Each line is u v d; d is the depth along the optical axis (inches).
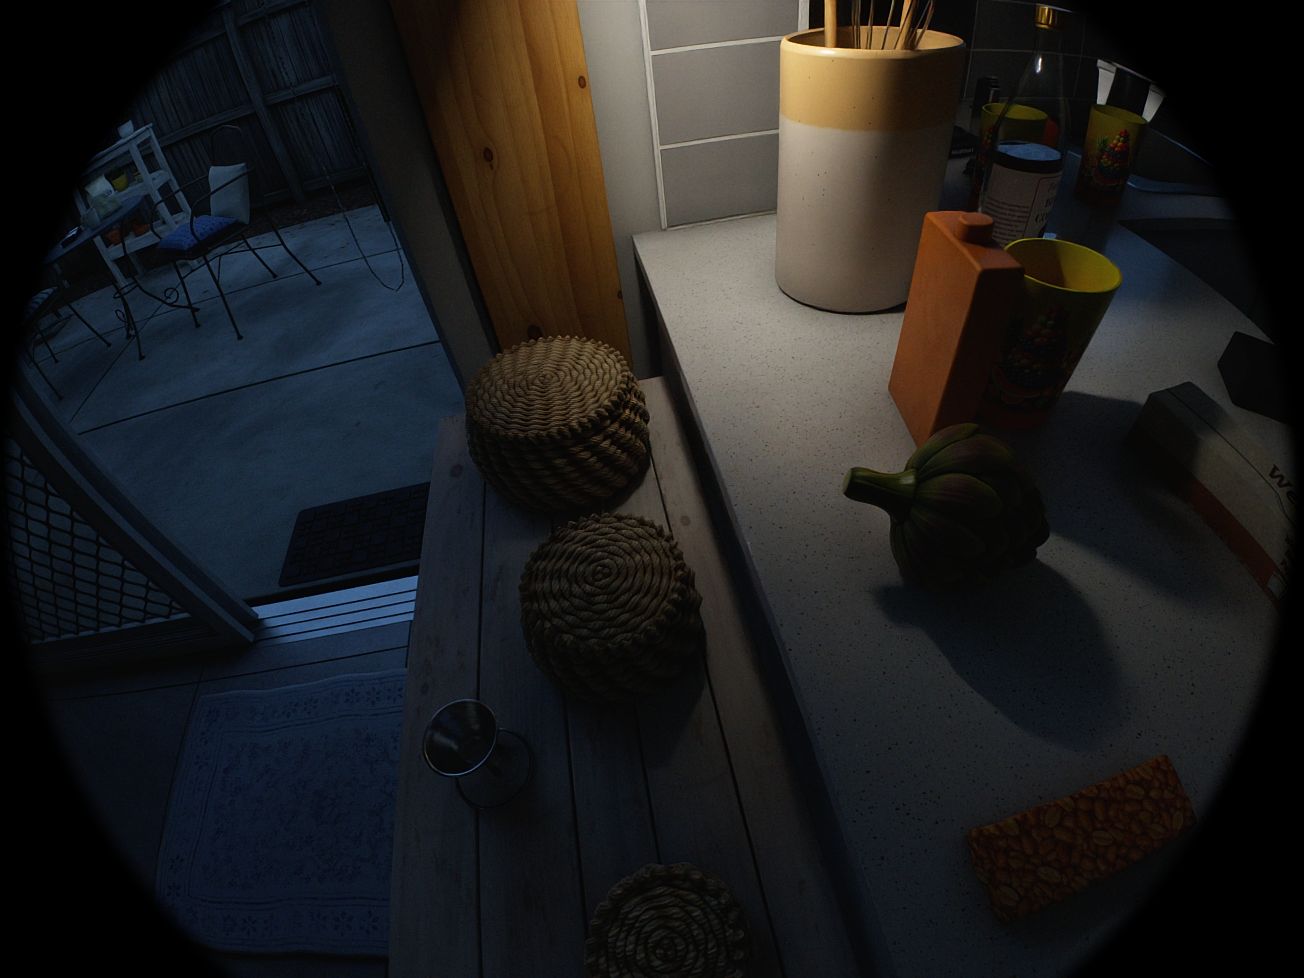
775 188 28.40
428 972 13.15
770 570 14.37
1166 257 23.34
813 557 14.50
